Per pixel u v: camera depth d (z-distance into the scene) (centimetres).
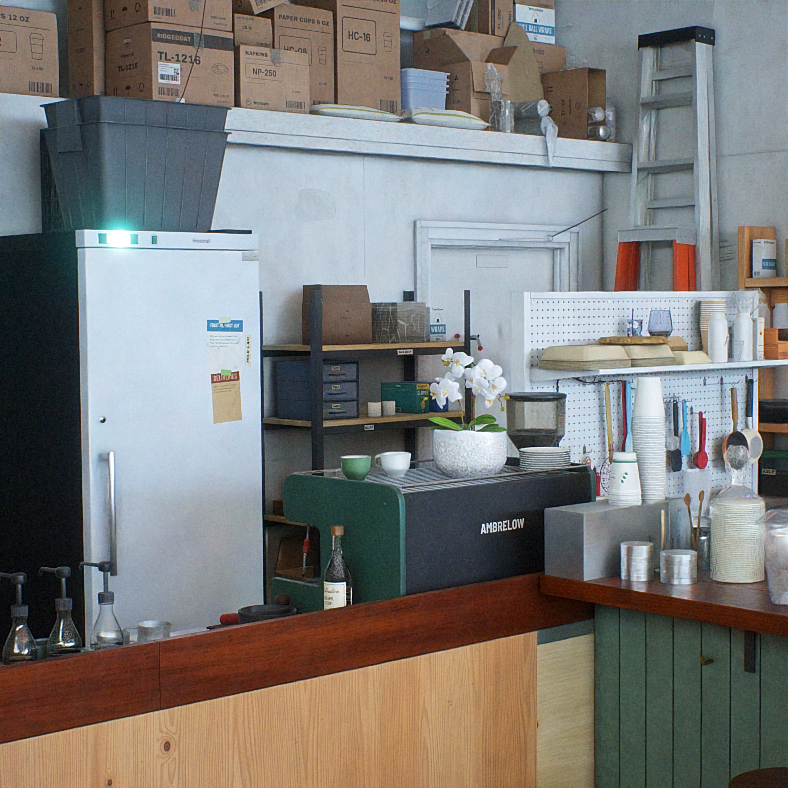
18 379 538.1
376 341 663.6
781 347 559.0
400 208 697.8
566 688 430.0
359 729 380.2
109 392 509.5
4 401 546.2
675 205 747.9
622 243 740.6
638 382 432.7
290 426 657.6
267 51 629.6
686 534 437.2
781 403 691.2
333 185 671.8
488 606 408.5
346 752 377.7
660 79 753.1
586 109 760.9
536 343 514.4
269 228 650.0
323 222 668.9
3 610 553.6
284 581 439.2
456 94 731.0
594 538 412.3
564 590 414.1
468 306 672.1
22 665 319.7
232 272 540.2
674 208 755.2
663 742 419.7
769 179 714.5
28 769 320.9
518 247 753.4
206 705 349.9
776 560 425.5
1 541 552.4
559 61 793.1
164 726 342.6
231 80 619.1
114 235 508.9
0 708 316.3
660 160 741.8
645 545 410.5
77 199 533.5
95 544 508.1
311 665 369.7
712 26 734.1
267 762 361.9
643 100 748.1
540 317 515.2
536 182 755.4
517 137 718.5
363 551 413.2
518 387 512.6
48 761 323.9
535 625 420.7
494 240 737.6
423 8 793.0
